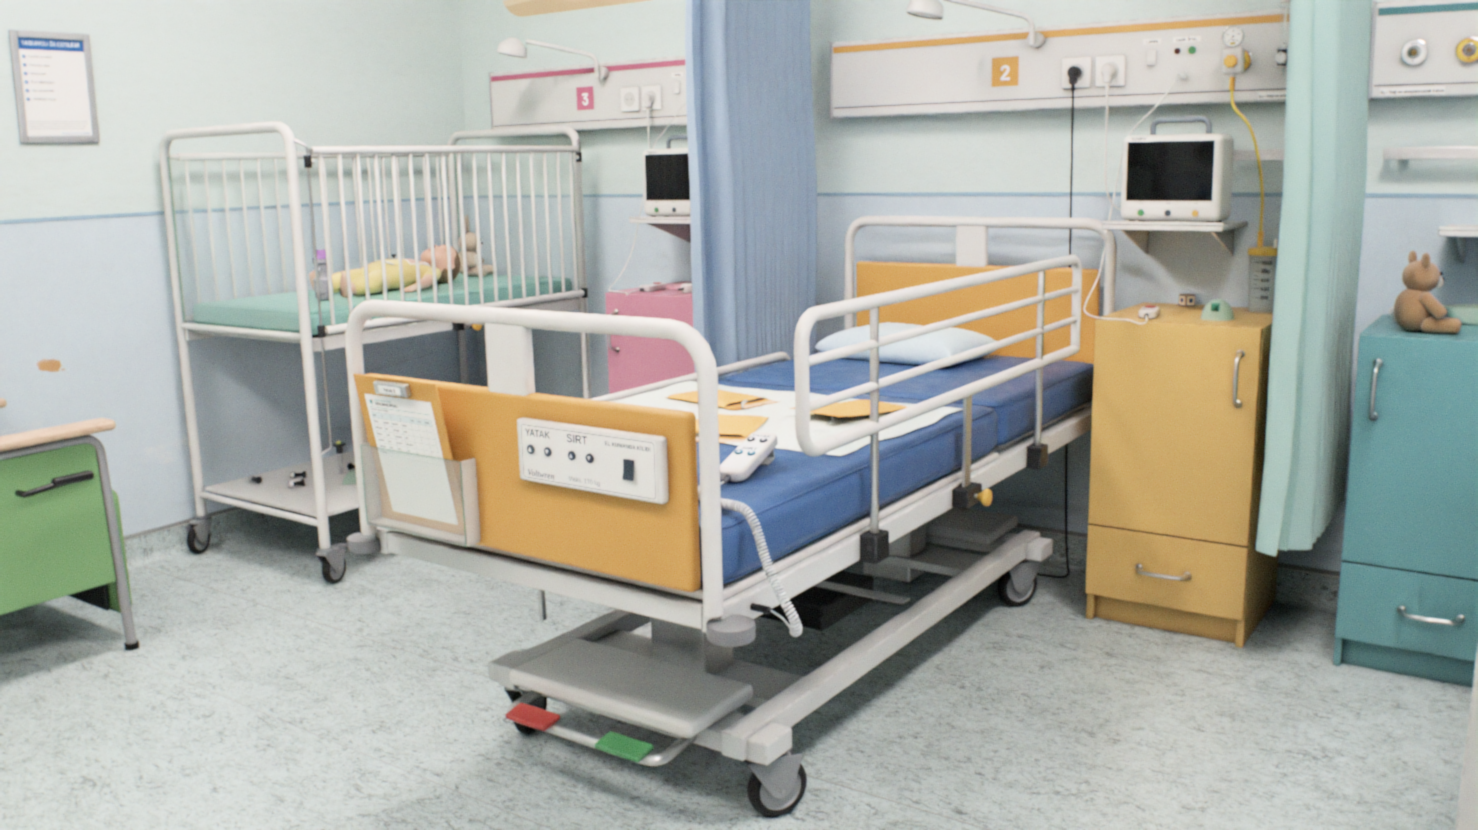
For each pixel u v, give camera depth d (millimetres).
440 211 4871
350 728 2790
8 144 3544
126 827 2362
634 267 4630
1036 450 3031
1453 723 2670
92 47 3721
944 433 2675
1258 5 3238
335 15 4446
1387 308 3185
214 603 3628
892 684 2974
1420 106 3059
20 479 2986
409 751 2674
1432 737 2609
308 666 3149
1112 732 2690
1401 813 2308
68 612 3565
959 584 3082
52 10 3608
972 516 3583
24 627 3446
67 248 3721
